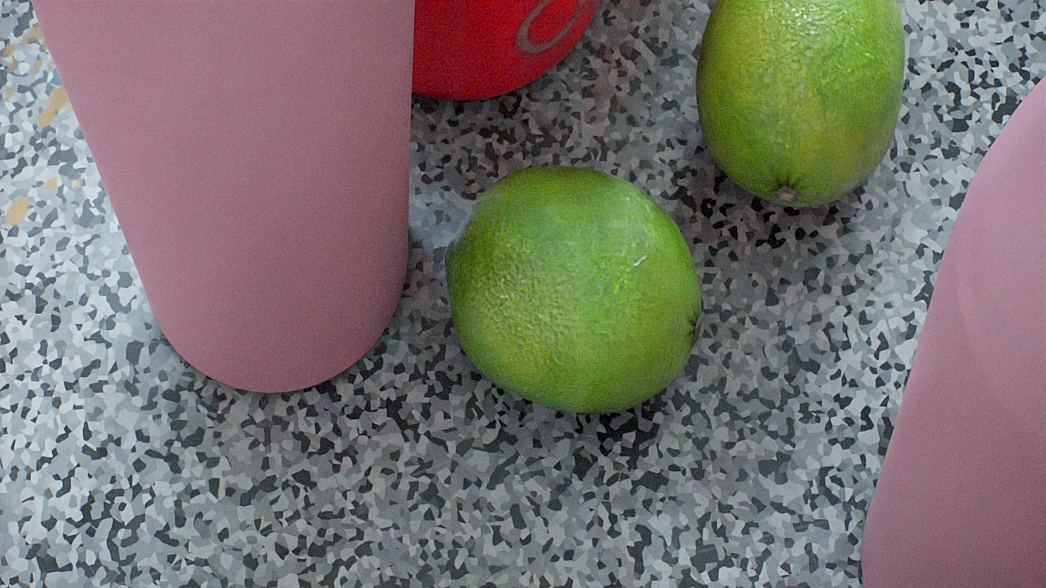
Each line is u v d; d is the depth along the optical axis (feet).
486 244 1.575
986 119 1.774
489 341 1.581
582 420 1.673
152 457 1.657
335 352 1.634
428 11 1.652
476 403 1.677
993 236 1.167
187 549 1.631
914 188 1.750
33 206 1.733
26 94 1.770
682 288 1.573
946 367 1.258
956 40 1.801
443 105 1.772
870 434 1.673
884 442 1.670
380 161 1.445
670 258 1.568
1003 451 1.223
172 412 1.671
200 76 1.248
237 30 1.219
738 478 1.658
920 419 1.346
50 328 1.695
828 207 1.743
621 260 1.551
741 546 1.638
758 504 1.651
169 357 1.688
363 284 1.572
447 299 1.709
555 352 1.558
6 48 1.785
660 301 1.558
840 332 1.703
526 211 1.573
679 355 1.585
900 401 1.683
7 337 1.692
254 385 1.652
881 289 1.717
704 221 1.737
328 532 1.638
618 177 1.609
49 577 1.622
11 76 1.776
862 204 1.744
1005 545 1.305
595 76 1.784
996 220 1.165
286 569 1.627
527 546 1.636
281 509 1.644
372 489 1.651
